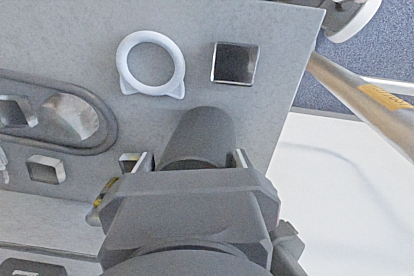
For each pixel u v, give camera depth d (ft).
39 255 1.152
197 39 0.876
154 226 0.389
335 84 1.575
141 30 0.877
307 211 1.770
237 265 0.277
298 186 2.018
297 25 0.820
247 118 1.041
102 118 1.111
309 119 3.379
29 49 0.957
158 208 0.430
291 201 1.845
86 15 0.865
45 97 1.076
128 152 1.214
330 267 1.391
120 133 1.151
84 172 1.325
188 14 0.833
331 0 2.357
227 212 0.416
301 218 1.702
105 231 0.506
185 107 1.039
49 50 0.951
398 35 3.075
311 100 3.677
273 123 1.043
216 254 0.280
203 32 0.861
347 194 2.002
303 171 2.223
